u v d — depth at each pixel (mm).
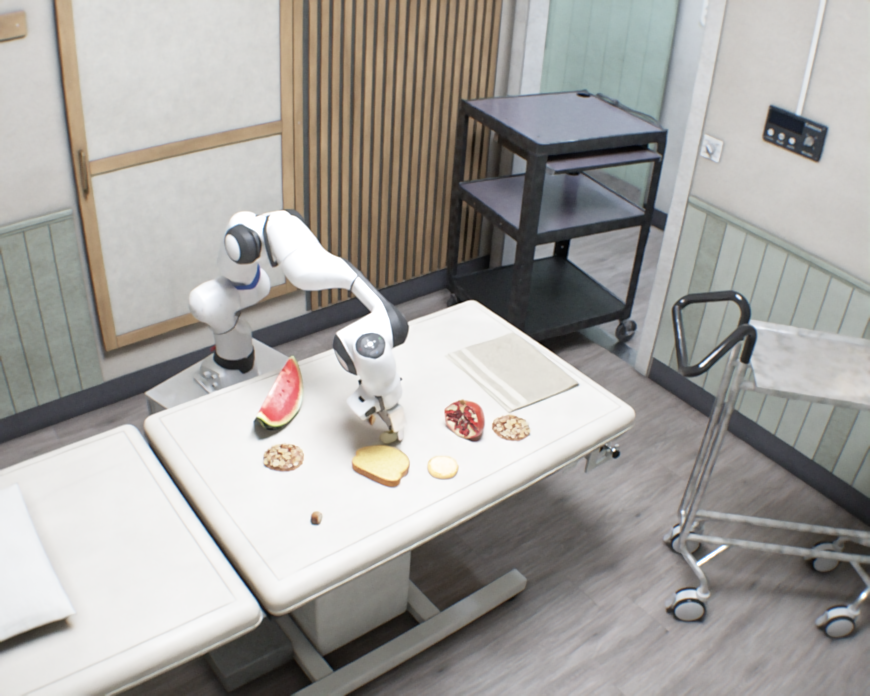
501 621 2427
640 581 2580
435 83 3414
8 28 2232
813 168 2598
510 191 3505
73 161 2585
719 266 3054
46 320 2822
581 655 2328
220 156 2928
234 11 2669
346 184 3390
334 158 3286
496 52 3534
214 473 1884
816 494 2954
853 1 2264
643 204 4921
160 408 2397
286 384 2057
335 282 1922
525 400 2170
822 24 2383
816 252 2693
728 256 3005
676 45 4336
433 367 2291
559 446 2045
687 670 2283
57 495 1774
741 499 2922
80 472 1844
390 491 1871
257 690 2165
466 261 4116
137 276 2950
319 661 2189
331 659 2275
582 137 3028
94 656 1427
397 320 1875
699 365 1928
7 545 1518
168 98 2683
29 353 2837
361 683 2170
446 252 3969
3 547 1510
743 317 2078
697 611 2400
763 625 2425
